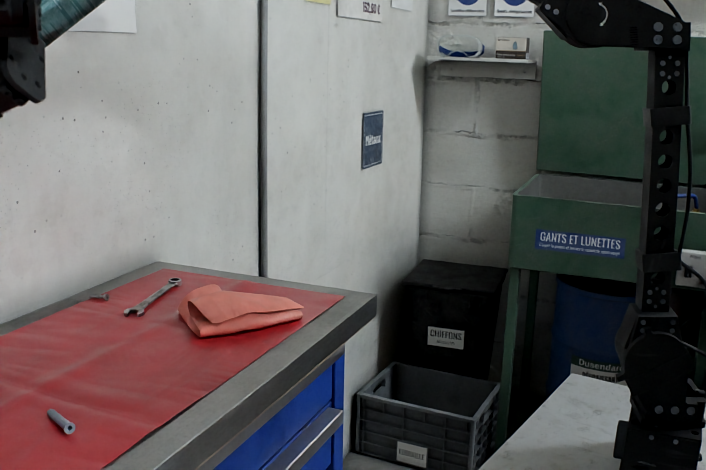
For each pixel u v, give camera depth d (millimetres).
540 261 2206
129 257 1290
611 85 2441
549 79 2514
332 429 1139
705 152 2384
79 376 860
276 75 1708
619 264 2119
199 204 1477
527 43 2506
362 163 2255
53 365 891
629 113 2444
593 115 2492
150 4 1259
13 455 683
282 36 1712
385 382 2563
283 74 1739
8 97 540
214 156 1507
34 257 1079
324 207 2044
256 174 1676
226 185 1563
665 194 806
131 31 1216
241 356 942
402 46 2487
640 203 2504
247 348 966
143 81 1269
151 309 1101
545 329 2793
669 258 816
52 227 1108
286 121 1780
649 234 818
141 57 1256
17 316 1058
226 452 840
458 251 2859
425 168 2838
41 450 695
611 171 2521
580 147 2539
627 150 2481
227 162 1556
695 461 825
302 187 1902
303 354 965
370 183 2351
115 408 788
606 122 2482
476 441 2268
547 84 2522
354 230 2269
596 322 2243
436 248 2890
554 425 994
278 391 908
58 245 1124
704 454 914
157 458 697
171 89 1347
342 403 1231
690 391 879
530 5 2555
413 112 2674
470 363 2586
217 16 1455
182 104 1384
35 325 1019
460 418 2237
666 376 825
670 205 808
